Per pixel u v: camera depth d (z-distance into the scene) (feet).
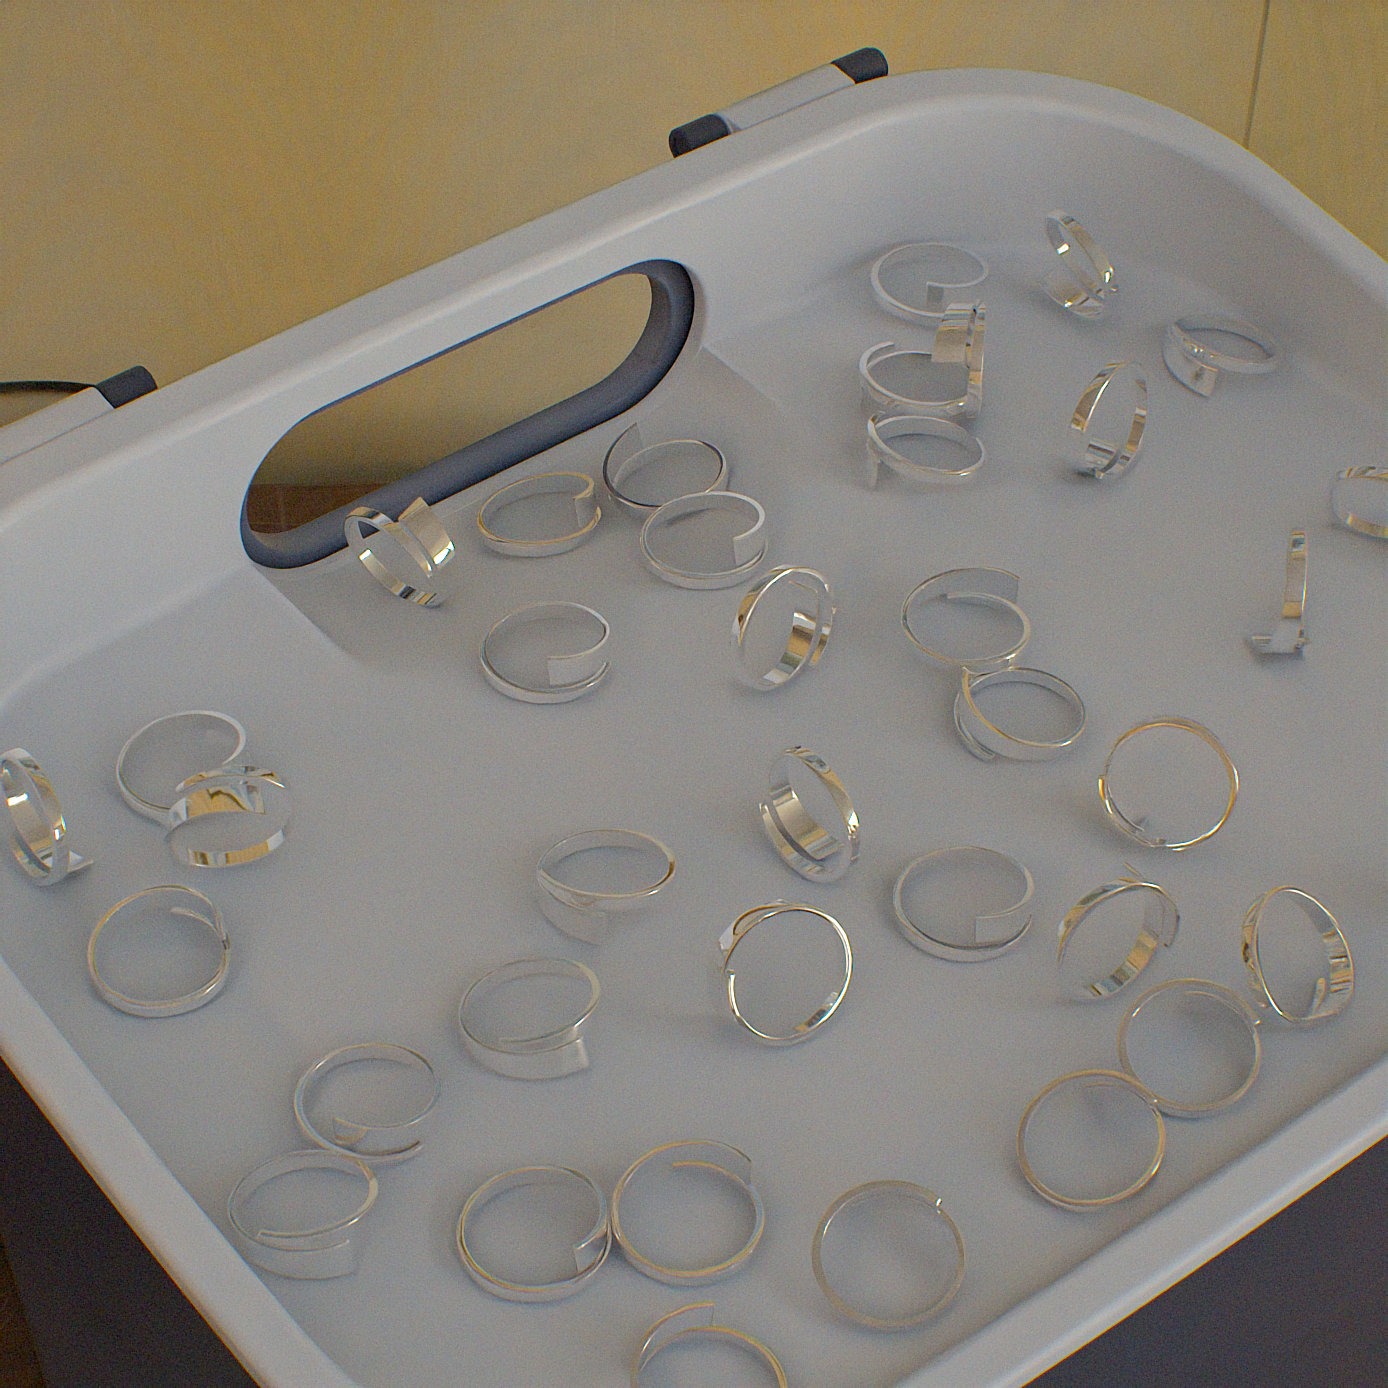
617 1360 1.371
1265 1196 1.414
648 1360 1.366
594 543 1.752
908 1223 1.423
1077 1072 1.450
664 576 1.702
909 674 1.662
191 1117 1.456
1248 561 1.726
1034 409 1.809
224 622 1.679
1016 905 1.522
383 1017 1.499
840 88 1.839
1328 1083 1.481
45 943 1.526
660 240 1.771
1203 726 1.550
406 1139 1.433
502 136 2.788
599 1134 1.455
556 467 1.817
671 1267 1.405
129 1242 1.416
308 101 2.752
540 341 2.944
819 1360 1.372
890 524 1.740
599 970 1.522
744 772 1.612
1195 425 1.802
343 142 2.783
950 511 1.748
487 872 1.563
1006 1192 1.436
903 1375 1.367
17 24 2.680
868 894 1.557
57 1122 1.380
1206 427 1.801
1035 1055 1.490
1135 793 1.606
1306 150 2.840
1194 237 1.867
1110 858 1.576
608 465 1.779
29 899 1.544
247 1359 1.320
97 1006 1.500
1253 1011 1.478
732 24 2.722
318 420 2.992
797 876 1.565
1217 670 1.668
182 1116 1.456
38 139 2.761
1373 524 1.739
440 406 2.989
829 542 1.730
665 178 1.774
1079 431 1.728
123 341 2.916
